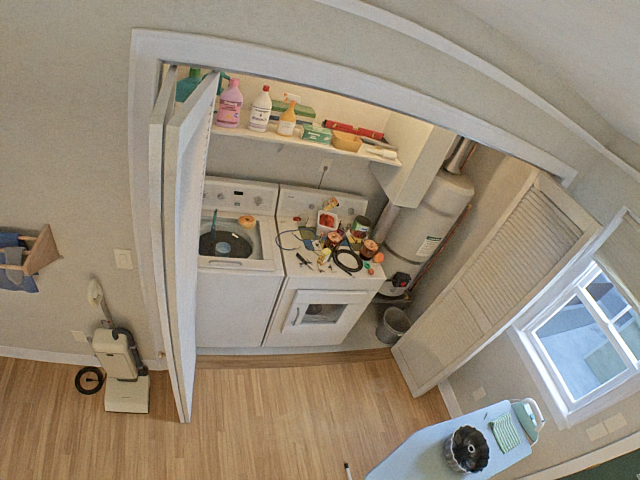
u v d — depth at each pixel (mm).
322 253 1897
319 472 1791
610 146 1332
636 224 1156
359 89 950
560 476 1344
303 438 1950
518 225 1644
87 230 1094
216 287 1759
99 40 659
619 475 1037
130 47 690
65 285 1266
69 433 1425
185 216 839
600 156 1399
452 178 2058
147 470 1468
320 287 1966
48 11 553
